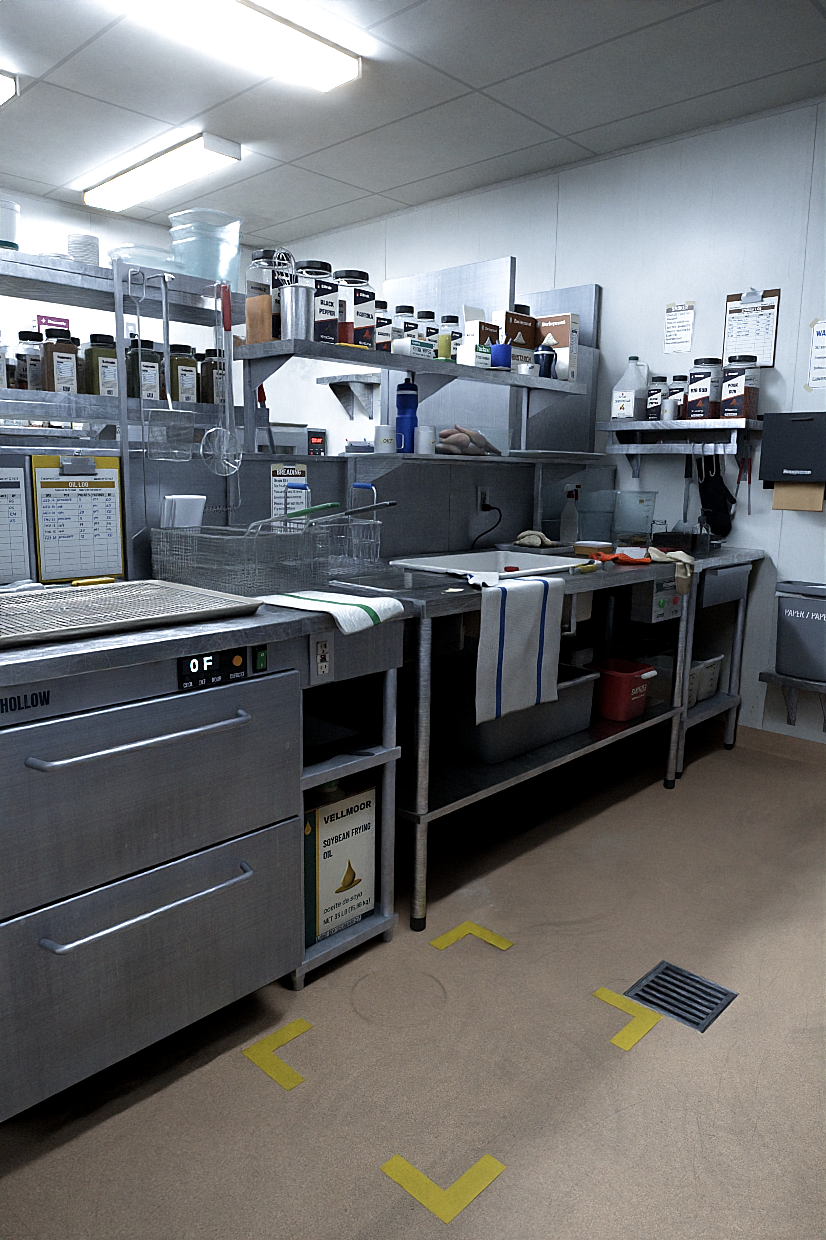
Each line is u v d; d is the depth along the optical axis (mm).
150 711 1455
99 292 2240
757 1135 1524
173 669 1490
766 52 2887
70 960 1406
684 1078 1670
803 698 3524
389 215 4837
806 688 3326
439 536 3153
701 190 3570
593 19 2705
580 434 3955
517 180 4204
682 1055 1737
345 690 2781
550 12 2669
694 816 2965
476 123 3558
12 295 2292
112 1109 1560
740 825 2894
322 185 4387
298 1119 1547
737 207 3474
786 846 2734
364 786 2069
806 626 3320
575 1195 1391
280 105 3410
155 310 2495
